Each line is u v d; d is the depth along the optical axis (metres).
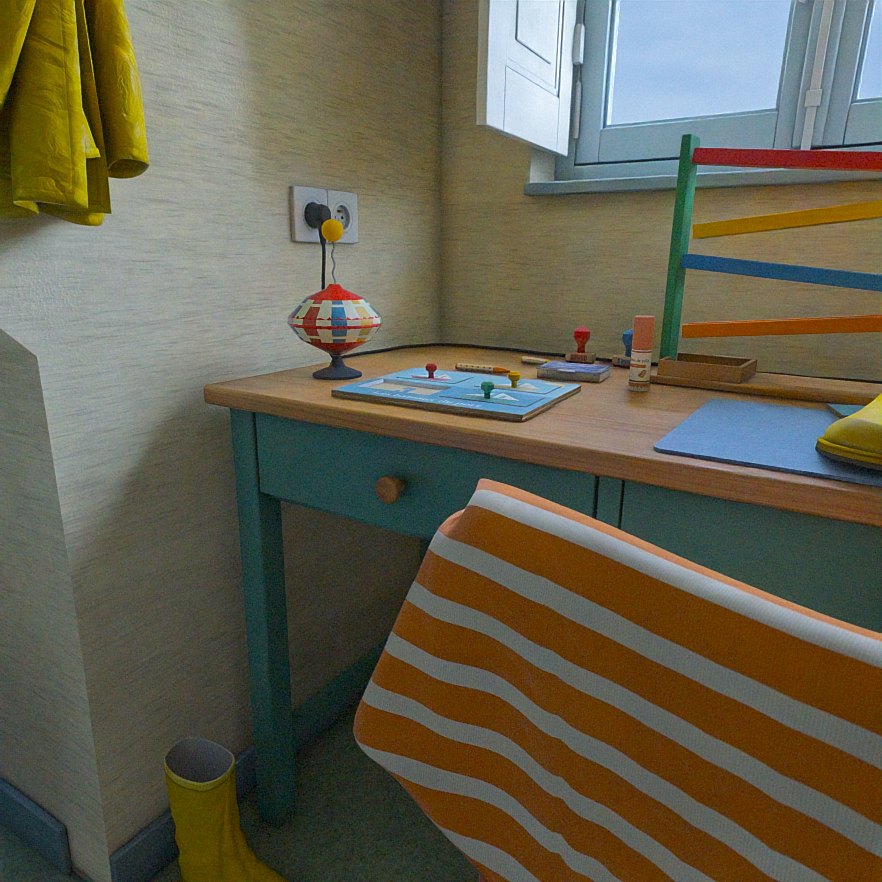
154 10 0.825
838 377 0.984
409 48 1.239
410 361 1.129
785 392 0.863
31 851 1.058
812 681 0.219
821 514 0.542
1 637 0.983
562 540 0.298
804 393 0.851
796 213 0.861
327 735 1.301
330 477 0.859
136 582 0.919
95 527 0.857
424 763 0.356
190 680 1.025
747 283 1.130
